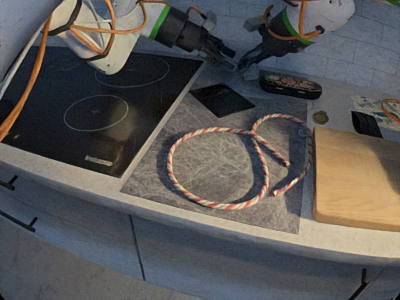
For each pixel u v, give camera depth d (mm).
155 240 618
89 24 601
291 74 905
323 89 841
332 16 551
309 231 470
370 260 432
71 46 627
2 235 395
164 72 876
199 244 581
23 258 371
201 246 583
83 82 829
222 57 786
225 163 591
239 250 558
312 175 571
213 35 933
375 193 501
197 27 785
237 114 722
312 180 560
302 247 453
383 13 720
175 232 580
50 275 358
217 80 852
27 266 362
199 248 589
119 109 722
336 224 475
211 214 496
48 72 888
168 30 756
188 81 836
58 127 663
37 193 667
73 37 592
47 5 260
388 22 729
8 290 319
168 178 557
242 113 726
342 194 502
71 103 742
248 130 674
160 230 591
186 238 582
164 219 507
